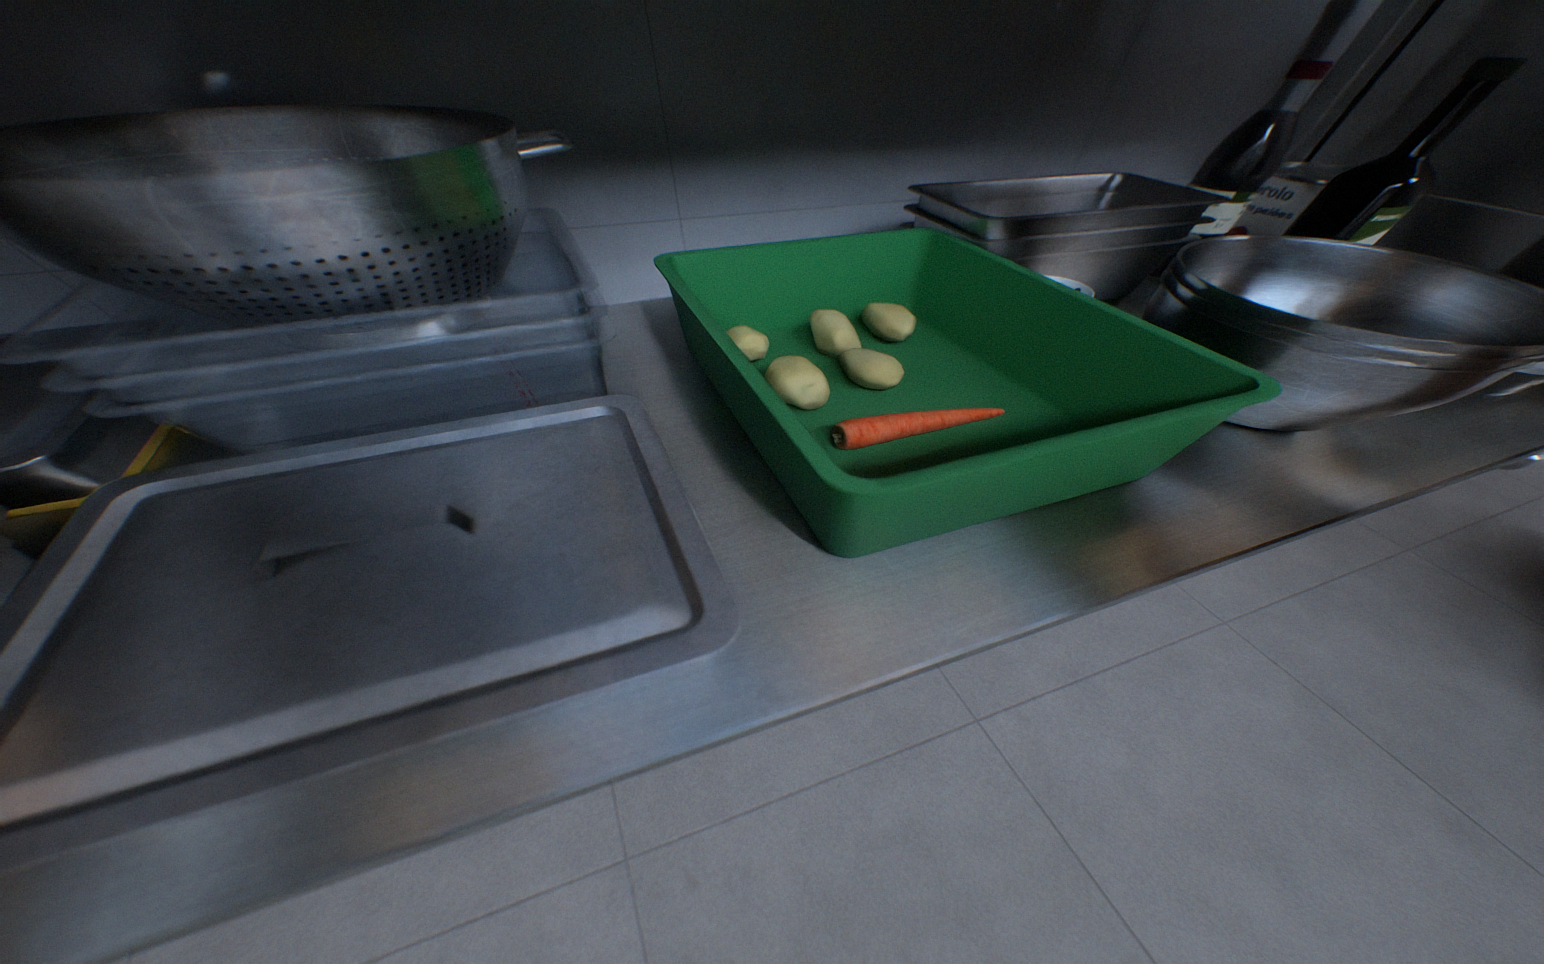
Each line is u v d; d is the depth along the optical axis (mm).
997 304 492
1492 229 734
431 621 237
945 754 415
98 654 222
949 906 344
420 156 266
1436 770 411
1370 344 336
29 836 174
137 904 205
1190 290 402
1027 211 649
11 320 492
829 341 511
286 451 328
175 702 207
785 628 303
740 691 274
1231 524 371
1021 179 615
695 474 404
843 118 588
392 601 244
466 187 298
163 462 406
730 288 522
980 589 326
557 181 546
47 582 251
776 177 618
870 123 602
